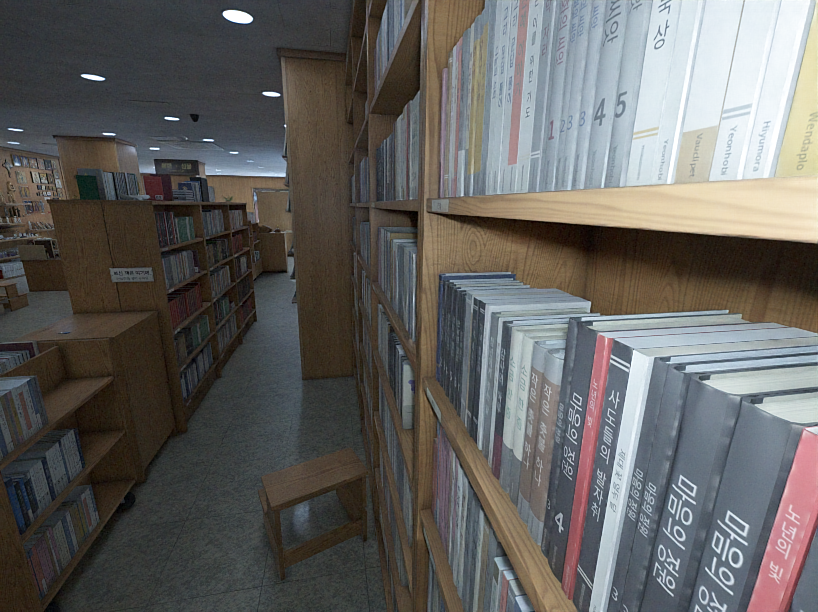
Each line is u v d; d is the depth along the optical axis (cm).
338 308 351.4
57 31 265.8
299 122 306.9
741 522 17.4
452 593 62.1
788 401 17.9
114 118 540.6
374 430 176.9
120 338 207.8
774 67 15.3
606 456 26.3
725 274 46.9
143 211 236.9
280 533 163.0
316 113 307.7
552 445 33.3
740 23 16.8
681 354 22.7
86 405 195.7
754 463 16.8
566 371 30.4
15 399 137.6
